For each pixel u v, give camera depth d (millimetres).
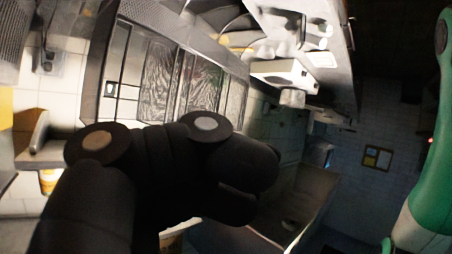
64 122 453
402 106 1843
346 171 2547
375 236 1961
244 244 652
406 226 153
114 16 154
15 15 173
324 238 2323
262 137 1347
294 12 340
